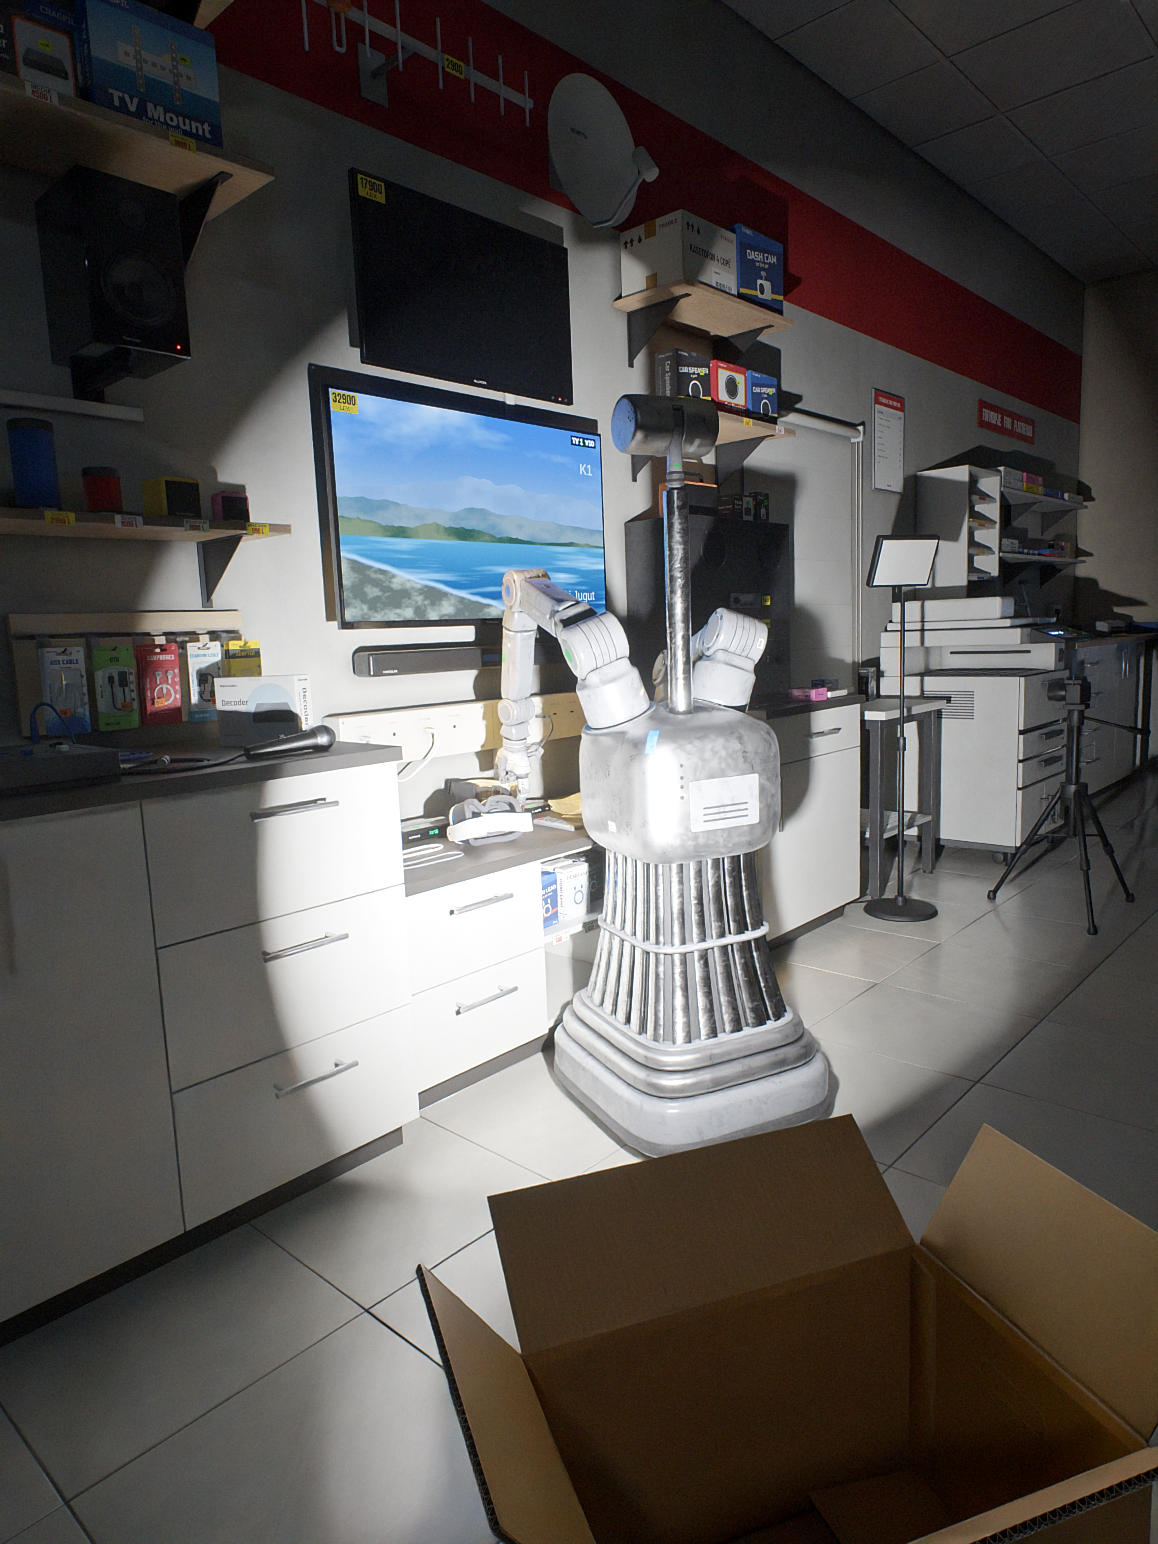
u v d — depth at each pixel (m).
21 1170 1.439
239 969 1.677
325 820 1.783
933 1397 1.146
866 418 4.353
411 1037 1.966
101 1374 1.433
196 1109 1.636
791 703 3.107
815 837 3.195
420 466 2.436
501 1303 1.550
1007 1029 2.498
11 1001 1.414
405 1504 1.197
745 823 1.970
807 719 3.105
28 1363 1.461
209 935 1.637
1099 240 5.702
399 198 2.338
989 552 4.899
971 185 4.899
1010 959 3.003
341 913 1.822
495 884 2.230
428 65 2.500
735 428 3.236
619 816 1.969
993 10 3.492
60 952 1.459
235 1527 1.176
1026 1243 1.053
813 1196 1.182
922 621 4.220
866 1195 1.195
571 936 2.872
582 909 2.577
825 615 4.167
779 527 3.392
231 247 2.149
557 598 2.094
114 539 2.007
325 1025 1.813
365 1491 1.218
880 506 4.509
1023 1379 1.005
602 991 2.154
